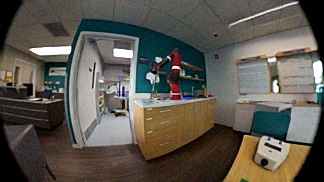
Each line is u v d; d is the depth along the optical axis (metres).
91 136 1.212
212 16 0.954
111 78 3.655
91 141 1.056
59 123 1.083
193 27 1.367
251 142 0.237
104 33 1.059
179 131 1.097
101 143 1.099
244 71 1.387
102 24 1.027
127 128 1.941
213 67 2.255
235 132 1.298
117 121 2.329
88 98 1.381
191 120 1.232
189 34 1.632
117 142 1.257
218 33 1.368
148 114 0.871
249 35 1.023
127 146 1.193
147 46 1.490
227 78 1.851
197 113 1.315
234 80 1.664
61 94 1.948
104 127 1.762
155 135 0.902
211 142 1.212
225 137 1.246
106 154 0.865
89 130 1.209
